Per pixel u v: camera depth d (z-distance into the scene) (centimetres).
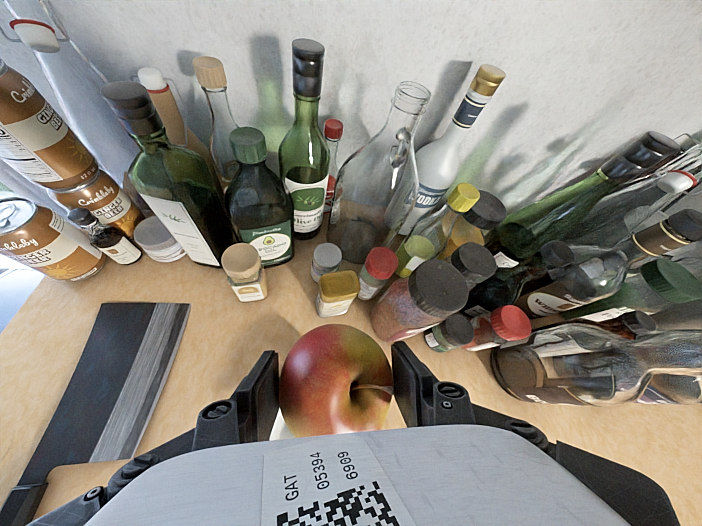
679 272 34.3
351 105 35.3
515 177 47.1
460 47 29.3
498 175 46.6
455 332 33.0
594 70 31.4
